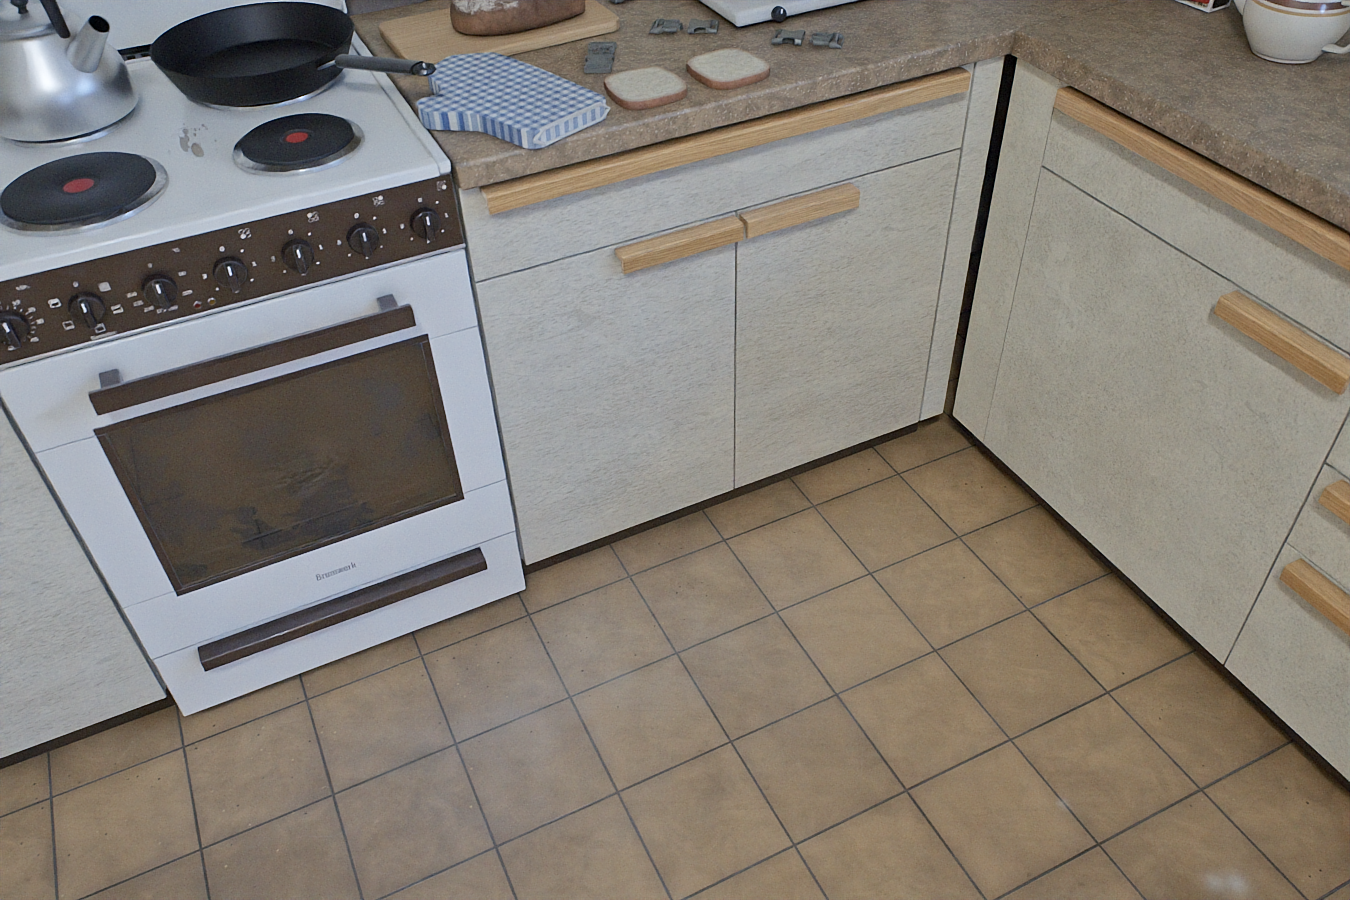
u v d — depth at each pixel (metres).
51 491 1.455
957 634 1.916
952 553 2.059
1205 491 1.644
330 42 1.668
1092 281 1.720
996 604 1.964
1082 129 1.639
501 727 1.803
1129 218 1.610
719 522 2.139
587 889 1.592
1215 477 1.617
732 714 1.807
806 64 1.600
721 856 1.623
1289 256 1.388
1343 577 1.468
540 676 1.877
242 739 1.802
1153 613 1.938
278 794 1.724
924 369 2.097
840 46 1.637
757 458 2.036
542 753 1.764
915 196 1.816
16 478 1.412
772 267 1.769
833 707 1.811
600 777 1.728
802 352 1.919
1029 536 2.085
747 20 1.693
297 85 1.520
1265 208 1.363
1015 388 1.985
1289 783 1.684
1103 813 1.656
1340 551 1.460
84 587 1.555
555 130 1.430
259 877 1.623
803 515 2.146
